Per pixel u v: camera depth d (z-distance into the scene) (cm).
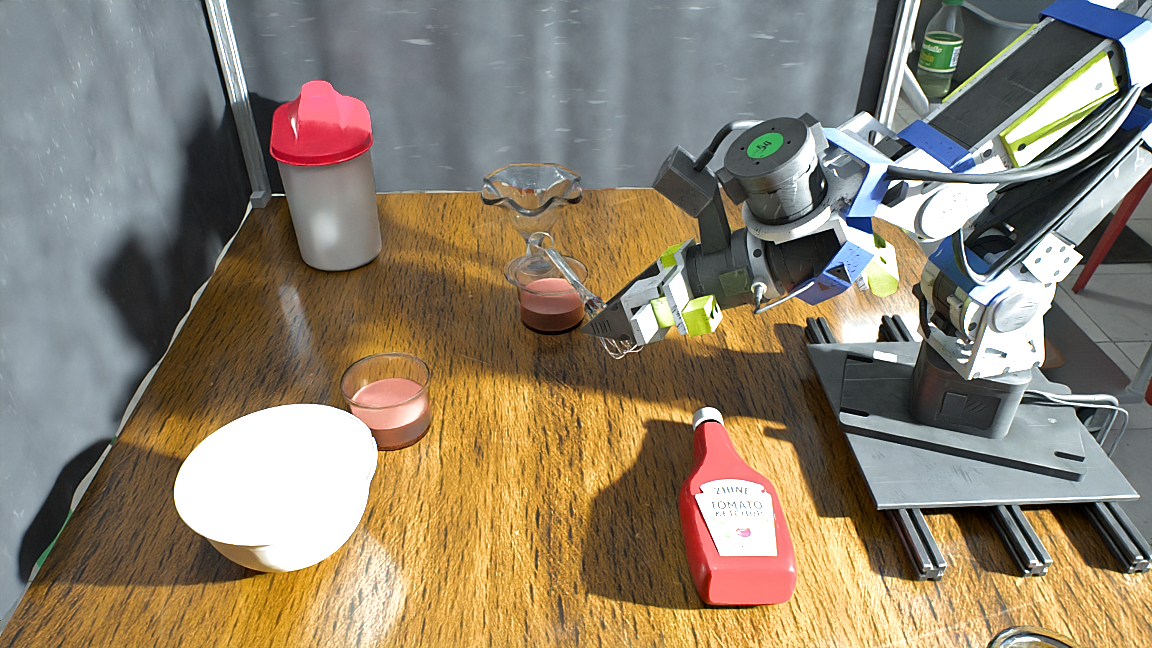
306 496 72.5
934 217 59.7
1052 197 65.1
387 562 68.5
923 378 75.3
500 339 93.7
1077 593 66.2
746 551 63.3
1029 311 68.2
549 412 83.6
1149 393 196.5
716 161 123.1
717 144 61.6
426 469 77.2
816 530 71.4
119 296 83.0
